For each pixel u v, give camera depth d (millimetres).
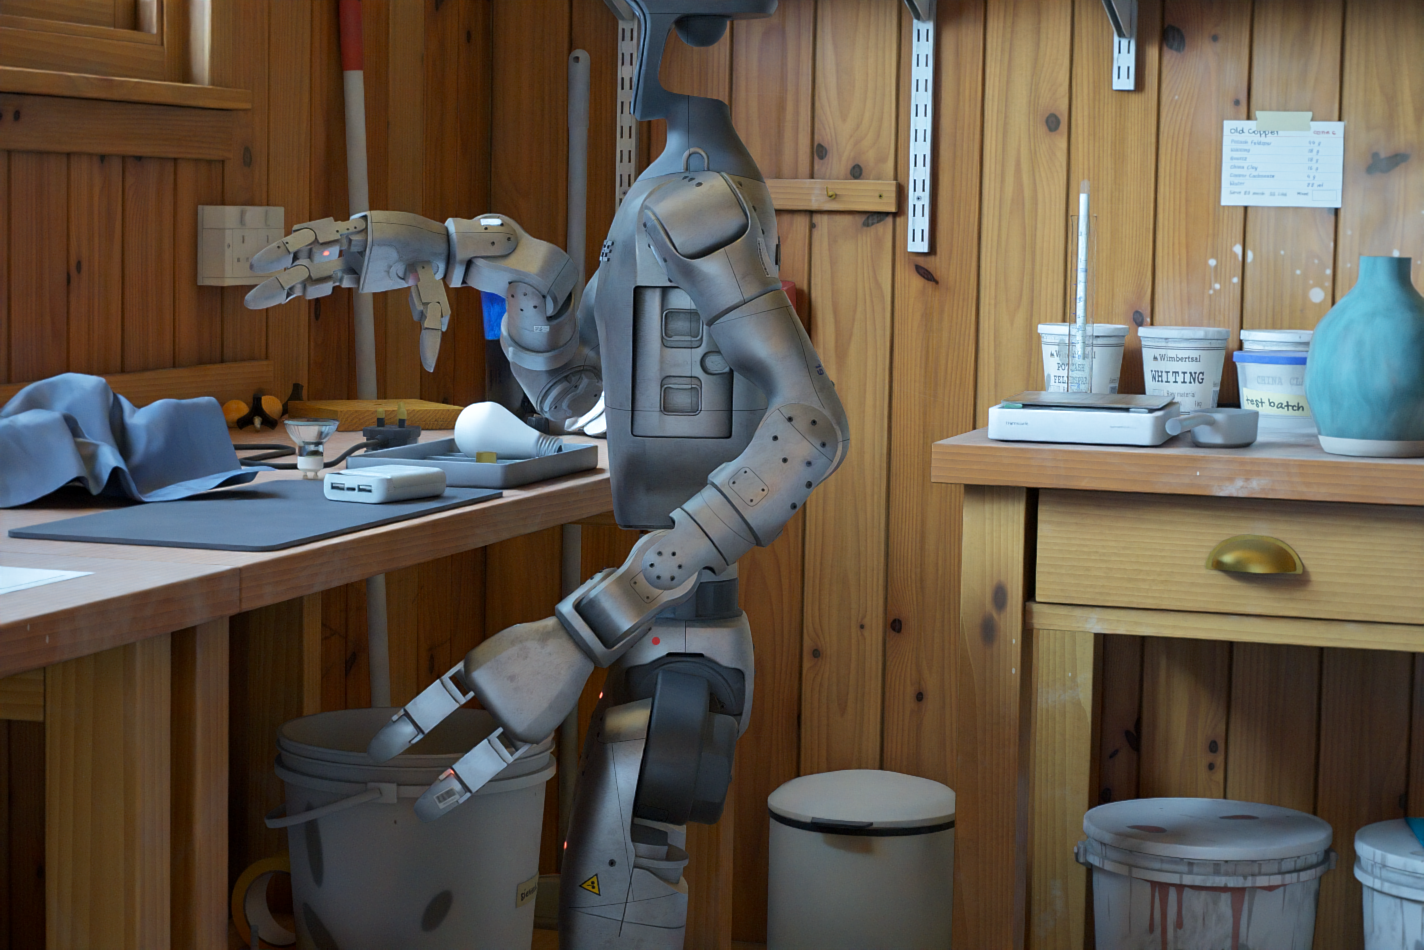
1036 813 3758
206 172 3233
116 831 1931
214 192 3253
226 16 3234
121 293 3069
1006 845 3293
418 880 2922
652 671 2419
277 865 3136
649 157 3956
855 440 3899
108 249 3034
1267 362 3416
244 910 3151
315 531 2134
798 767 3960
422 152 3808
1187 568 3213
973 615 3284
